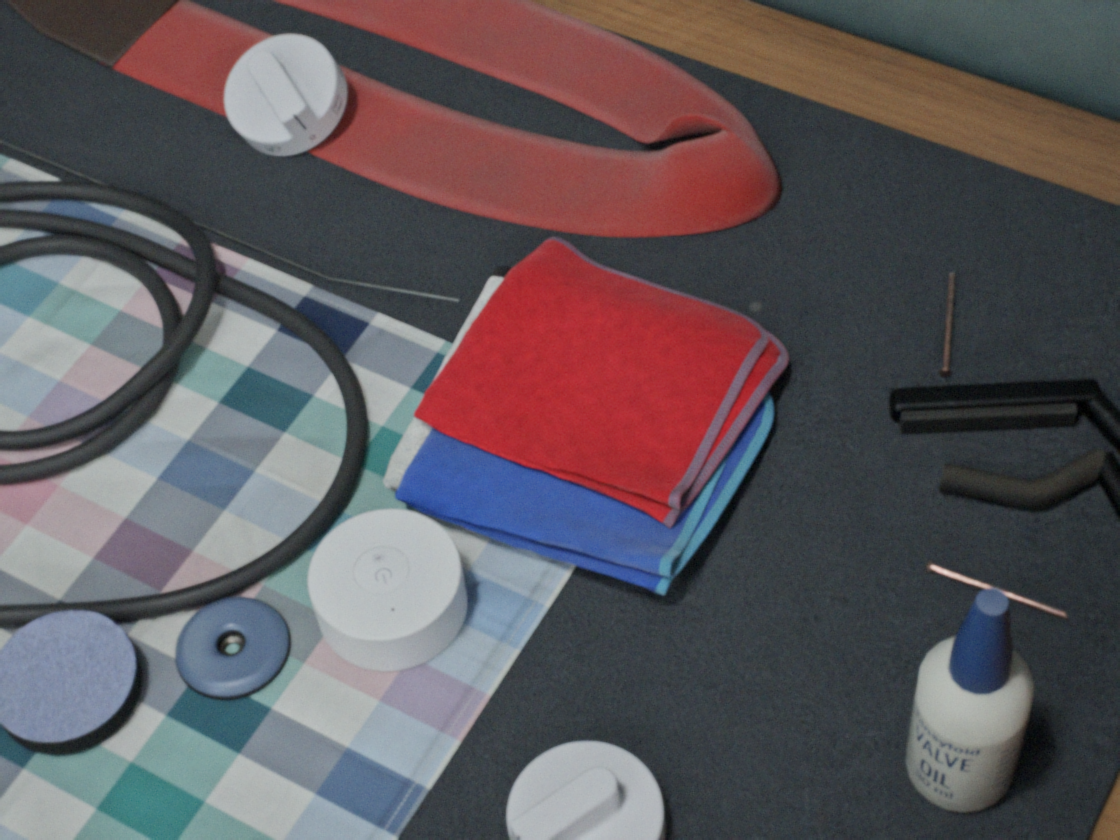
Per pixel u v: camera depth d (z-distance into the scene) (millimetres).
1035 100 818
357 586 674
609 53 846
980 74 841
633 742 658
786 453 721
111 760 668
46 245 797
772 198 788
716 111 821
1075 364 734
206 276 768
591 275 763
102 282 792
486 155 817
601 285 757
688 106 824
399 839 644
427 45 857
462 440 715
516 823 616
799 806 640
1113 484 692
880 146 805
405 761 659
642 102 828
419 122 831
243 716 674
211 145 833
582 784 622
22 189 815
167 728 673
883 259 770
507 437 711
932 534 696
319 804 652
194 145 834
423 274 783
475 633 686
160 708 678
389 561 678
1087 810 632
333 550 683
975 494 698
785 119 817
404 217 801
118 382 762
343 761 661
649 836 624
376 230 798
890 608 680
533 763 642
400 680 677
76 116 849
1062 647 667
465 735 664
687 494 694
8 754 672
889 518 701
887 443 720
